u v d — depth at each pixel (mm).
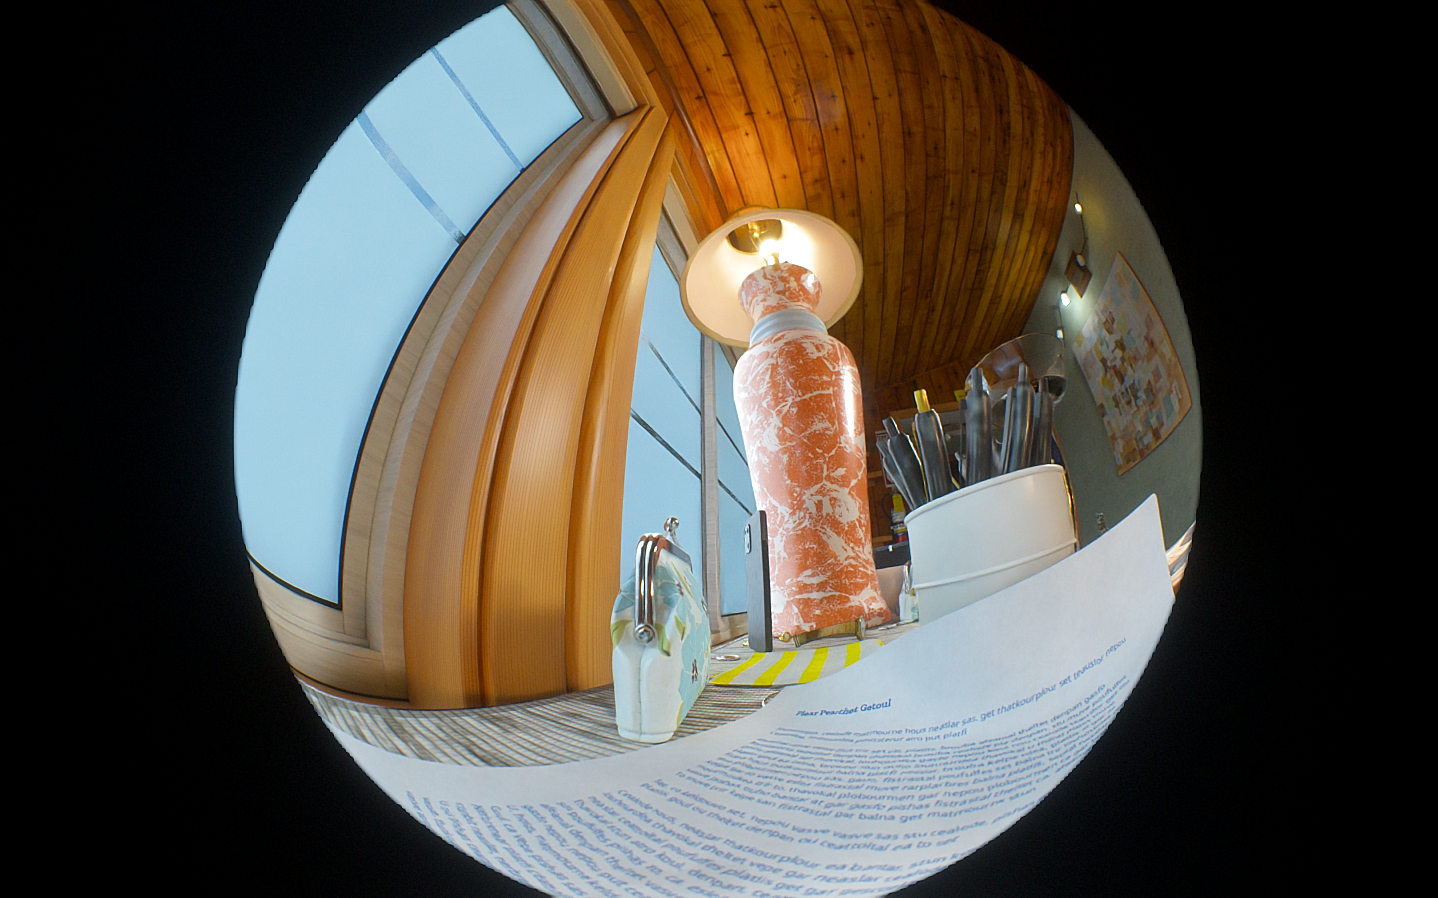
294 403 114
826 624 455
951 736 69
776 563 559
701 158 1022
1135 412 983
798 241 968
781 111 894
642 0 383
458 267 293
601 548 269
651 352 816
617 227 364
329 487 148
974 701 73
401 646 150
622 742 102
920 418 118
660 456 785
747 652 363
